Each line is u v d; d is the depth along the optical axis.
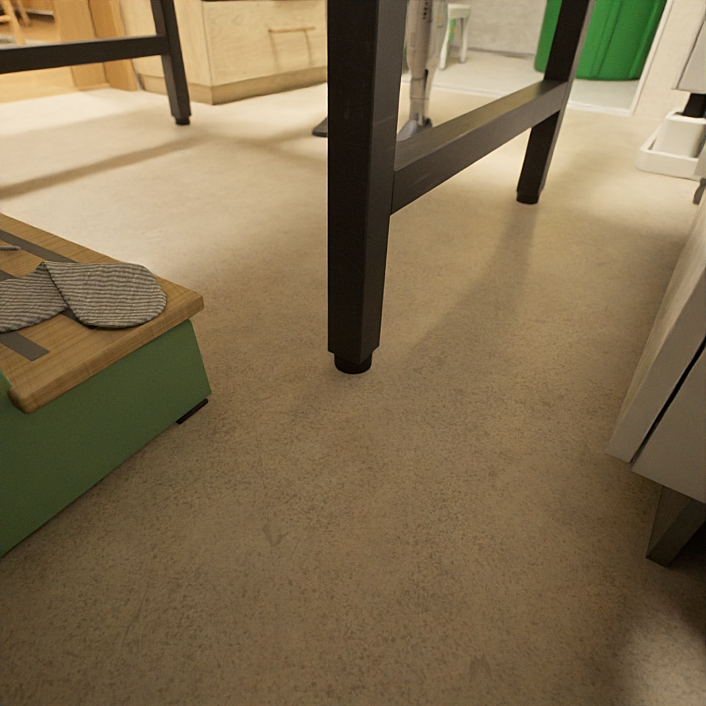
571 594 0.363
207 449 0.466
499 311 0.670
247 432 0.485
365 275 0.471
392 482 0.441
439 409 0.516
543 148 0.919
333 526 0.404
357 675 0.319
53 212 0.905
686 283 0.329
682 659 0.330
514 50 2.934
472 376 0.560
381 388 0.540
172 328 0.439
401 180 0.461
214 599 0.355
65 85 1.858
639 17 2.056
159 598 0.355
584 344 0.614
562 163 1.215
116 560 0.377
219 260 0.770
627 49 2.130
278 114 1.563
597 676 0.321
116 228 0.856
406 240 0.843
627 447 0.349
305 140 1.329
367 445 0.475
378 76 0.369
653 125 1.557
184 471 0.445
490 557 0.385
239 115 1.540
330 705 0.305
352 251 0.462
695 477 0.329
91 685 0.311
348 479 0.442
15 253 0.485
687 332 0.287
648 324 0.653
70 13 1.658
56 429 0.374
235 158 1.189
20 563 0.374
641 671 0.324
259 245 0.815
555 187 1.074
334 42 0.368
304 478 0.442
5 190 0.987
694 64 1.052
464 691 0.313
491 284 0.729
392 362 0.577
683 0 1.440
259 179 1.073
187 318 0.430
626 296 0.709
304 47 1.831
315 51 1.885
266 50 1.694
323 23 1.863
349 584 0.366
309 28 1.760
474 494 0.432
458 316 0.658
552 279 0.745
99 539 0.391
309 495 0.428
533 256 0.805
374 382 0.548
